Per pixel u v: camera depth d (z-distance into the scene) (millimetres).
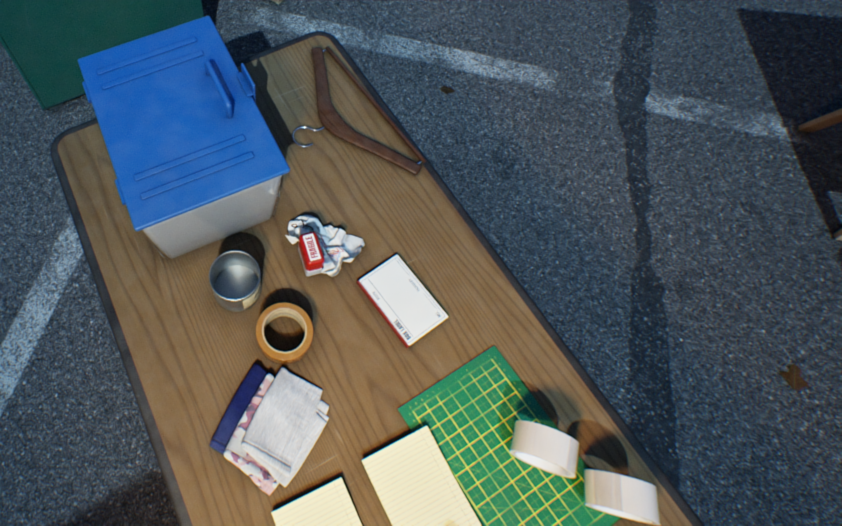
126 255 1148
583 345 1728
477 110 2176
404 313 1055
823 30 2300
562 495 910
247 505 922
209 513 918
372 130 1275
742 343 1716
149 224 940
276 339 1053
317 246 1060
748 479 1545
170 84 1083
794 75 2197
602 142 2083
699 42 2298
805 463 1560
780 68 2216
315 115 1301
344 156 1244
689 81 2204
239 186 967
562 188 1996
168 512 1553
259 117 1036
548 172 2030
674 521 891
